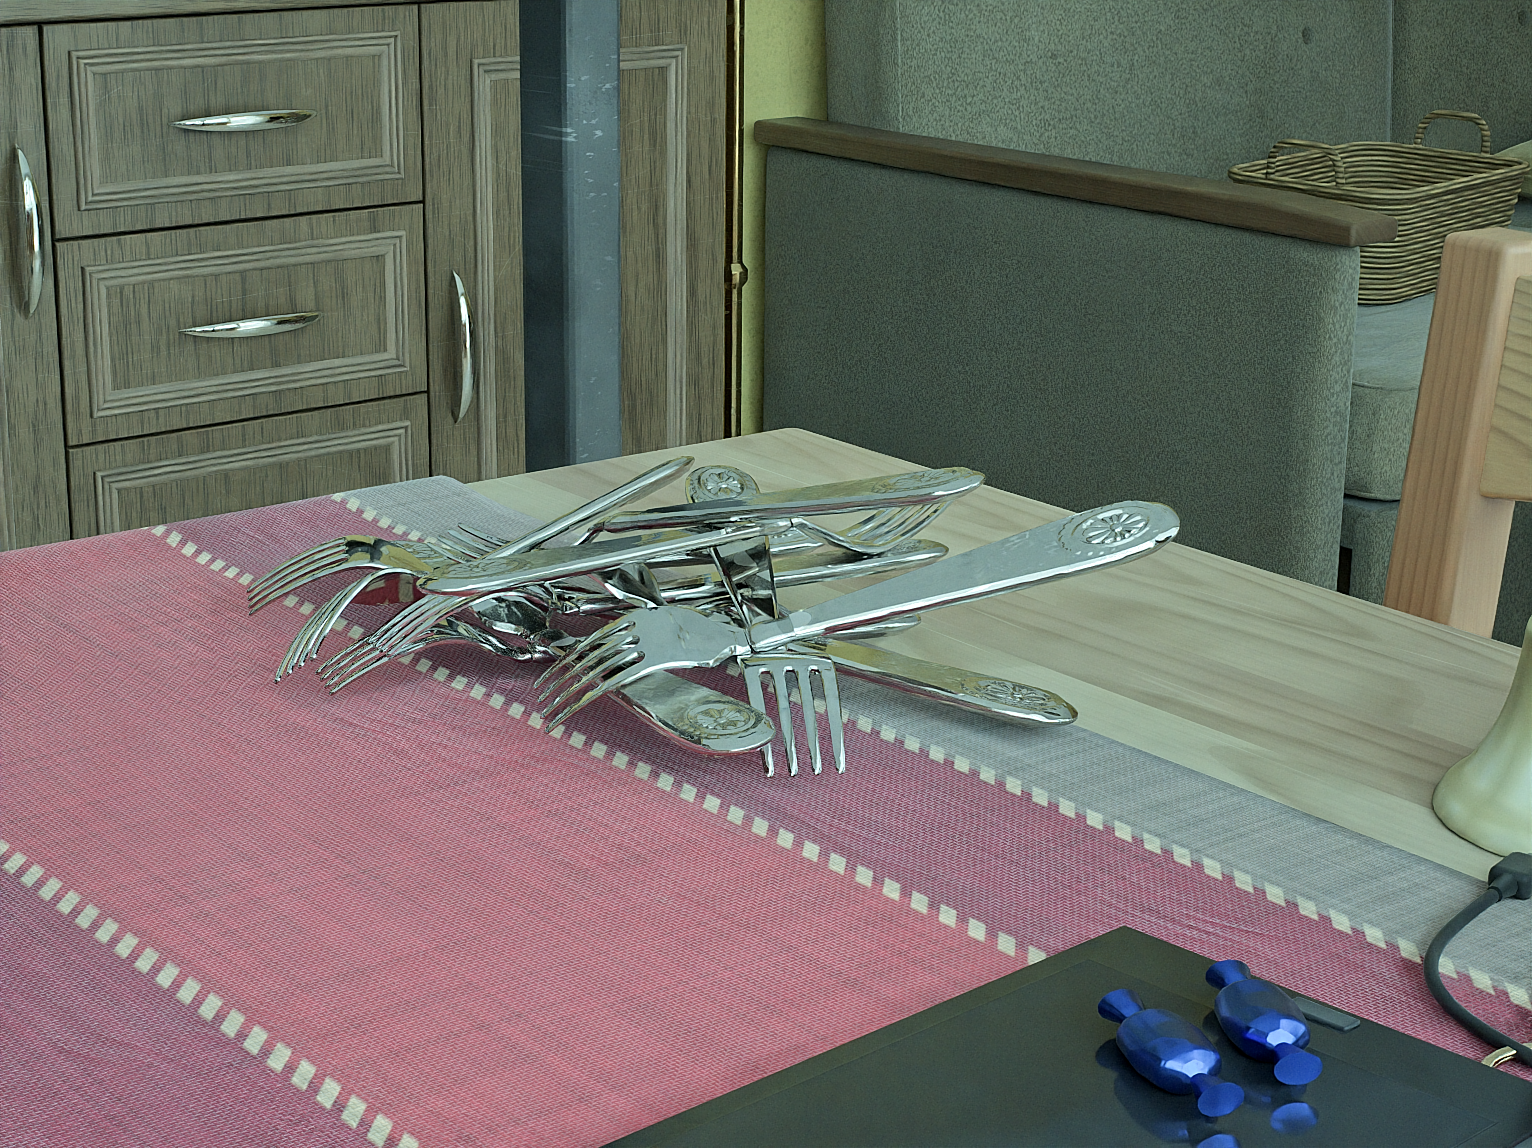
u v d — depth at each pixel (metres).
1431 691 0.818
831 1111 0.536
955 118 3.256
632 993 0.612
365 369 2.567
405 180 2.552
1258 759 0.761
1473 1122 0.534
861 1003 0.608
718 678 0.819
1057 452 3.009
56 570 0.916
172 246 2.418
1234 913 0.657
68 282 2.363
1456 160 3.240
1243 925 0.651
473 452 2.670
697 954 0.632
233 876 0.672
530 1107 0.560
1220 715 0.796
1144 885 0.673
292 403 2.530
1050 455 3.018
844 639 0.832
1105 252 2.902
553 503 1.011
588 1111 0.559
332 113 2.488
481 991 0.612
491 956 0.630
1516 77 3.885
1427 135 3.819
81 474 2.412
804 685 0.742
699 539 0.812
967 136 3.268
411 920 0.648
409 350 2.597
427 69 2.540
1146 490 2.916
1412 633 0.872
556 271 1.365
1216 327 2.800
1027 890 0.669
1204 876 0.678
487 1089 0.567
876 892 0.667
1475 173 3.225
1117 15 3.373
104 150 2.357
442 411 2.637
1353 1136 0.528
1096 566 0.760
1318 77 3.630
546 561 0.785
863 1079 0.549
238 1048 0.584
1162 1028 0.547
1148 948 0.611
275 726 0.776
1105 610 0.892
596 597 0.812
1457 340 0.993
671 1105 0.562
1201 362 2.824
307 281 2.511
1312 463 2.741
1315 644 0.860
